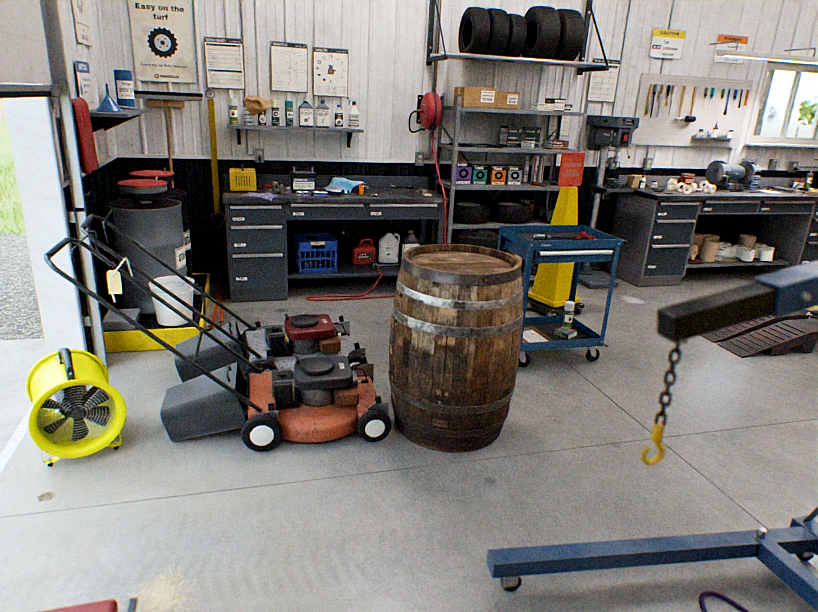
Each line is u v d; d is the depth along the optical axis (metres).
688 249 5.657
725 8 5.585
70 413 2.591
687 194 5.483
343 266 5.194
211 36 4.557
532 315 4.789
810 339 4.256
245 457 2.750
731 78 5.855
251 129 4.857
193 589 2.011
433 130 4.947
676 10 5.465
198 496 2.471
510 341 2.717
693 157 6.029
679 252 5.637
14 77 2.420
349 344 3.723
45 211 3.126
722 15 5.582
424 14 4.887
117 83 4.125
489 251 3.007
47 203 3.115
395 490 2.570
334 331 3.531
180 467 2.654
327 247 4.927
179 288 3.740
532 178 5.447
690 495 2.633
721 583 2.148
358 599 2.004
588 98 5.509
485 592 2.058
